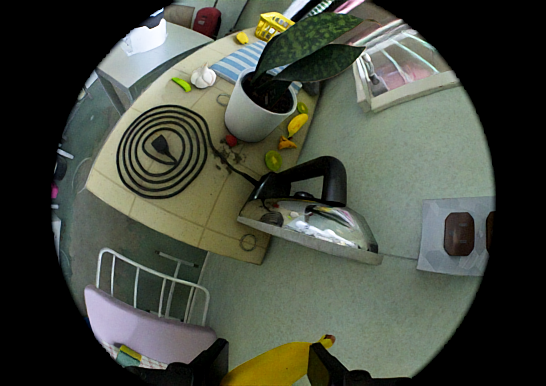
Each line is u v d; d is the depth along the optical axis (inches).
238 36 9.66
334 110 13.08
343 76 14.39
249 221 7.32
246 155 11.30
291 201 6.27
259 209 7.36
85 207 17.22
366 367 2.24
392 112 6.31
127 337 4.10
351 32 16.77
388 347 2.26
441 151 3.20
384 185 5.93
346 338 3.92
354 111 10.02
